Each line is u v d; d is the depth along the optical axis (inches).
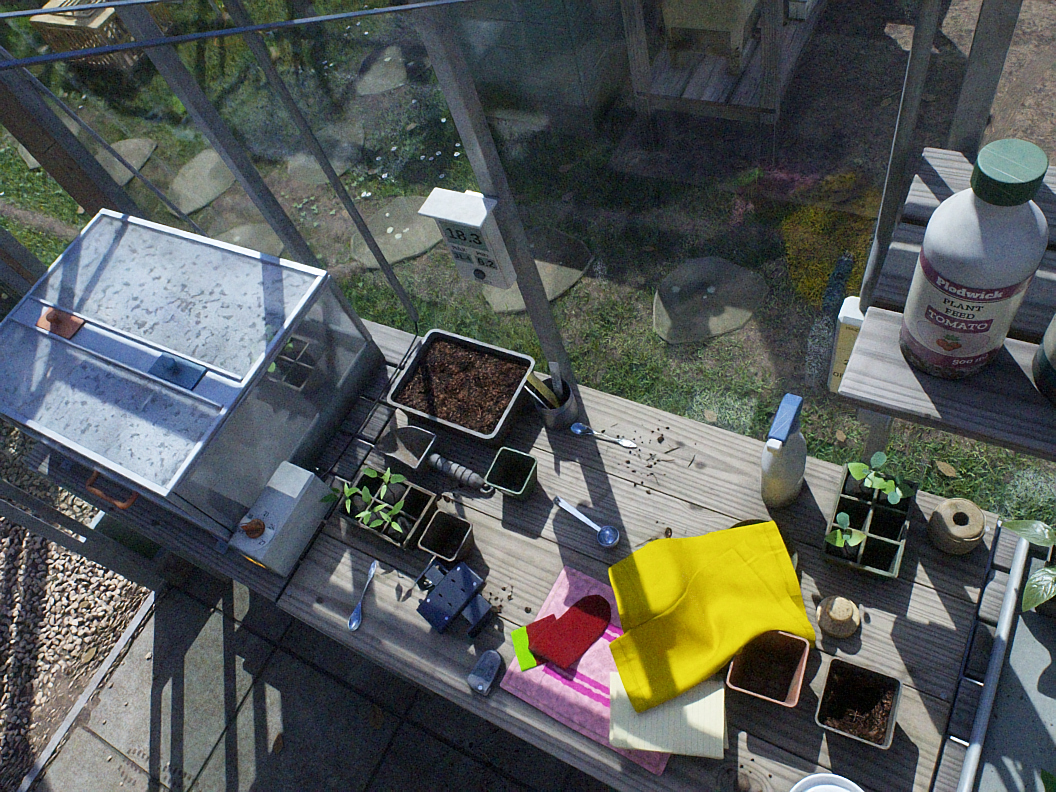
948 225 19.44
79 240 63.36
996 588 43.59
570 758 44.31
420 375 58.62
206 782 80.35
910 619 43.84
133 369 53.50
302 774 78.53
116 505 57.51
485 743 75.94
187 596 92.64
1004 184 17.52
